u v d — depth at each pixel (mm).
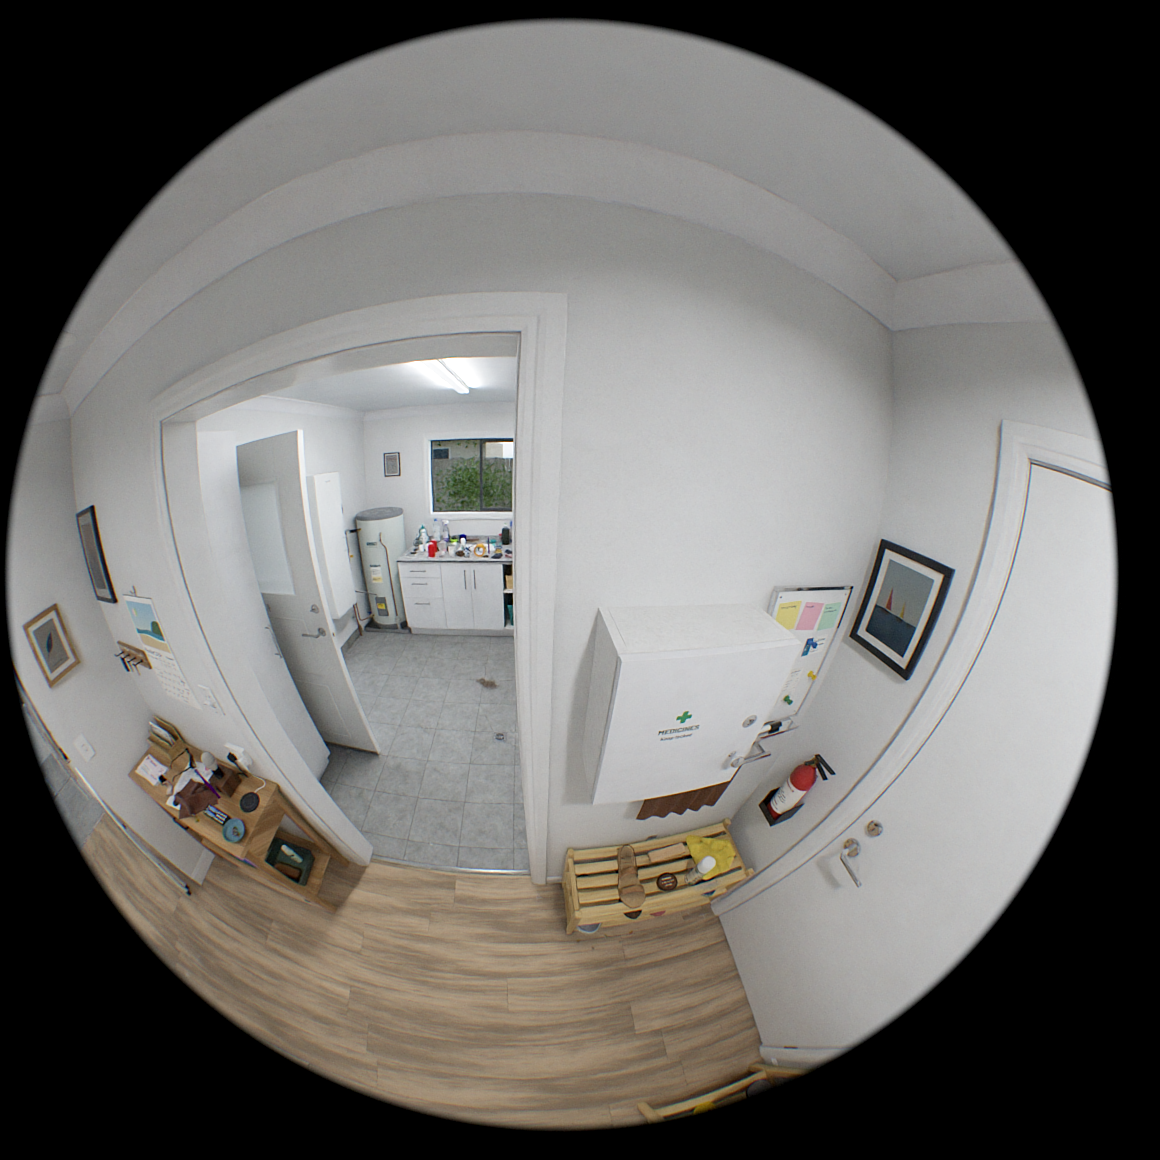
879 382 420
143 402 254
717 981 523
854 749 555
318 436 2162
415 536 3478
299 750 1260
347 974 435
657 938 806
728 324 387
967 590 302
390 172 192
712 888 726
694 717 473
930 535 399
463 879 1091
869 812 432
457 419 3055
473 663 2874
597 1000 529
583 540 509
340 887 857
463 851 1246
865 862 366
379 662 2721
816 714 731
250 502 1118
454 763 1813
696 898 806
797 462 485
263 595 1285
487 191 261
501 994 543
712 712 474
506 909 966
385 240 283
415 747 1886
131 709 477
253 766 706
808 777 637
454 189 250
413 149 160
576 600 548
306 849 832
